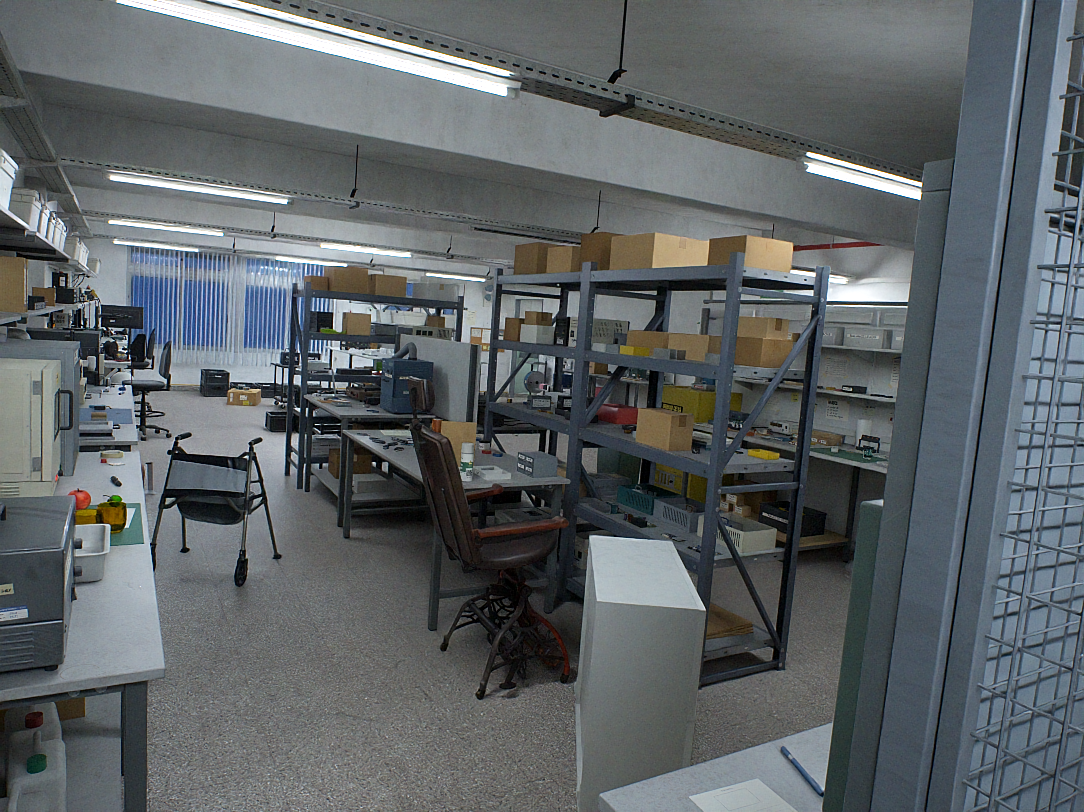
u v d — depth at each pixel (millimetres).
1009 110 664
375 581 4504
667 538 3743
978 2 689
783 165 5240
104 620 1625
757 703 3332
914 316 749
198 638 3554
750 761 1340
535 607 4283
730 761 1336
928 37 3485
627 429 4304
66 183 5580
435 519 3445
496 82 2453
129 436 3778
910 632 742
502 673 3442
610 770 2413
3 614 1329
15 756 1942
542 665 3554
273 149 6816
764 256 3430
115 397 5172
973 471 705
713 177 4940
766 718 3203
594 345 4233
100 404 4574
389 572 4681
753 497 6239
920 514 735
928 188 737
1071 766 1045
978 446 699
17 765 1903
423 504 5902
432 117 3942
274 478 6995
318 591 4272
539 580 4157
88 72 3164
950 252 711
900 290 8178
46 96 5722
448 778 2617
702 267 3395
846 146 5498
